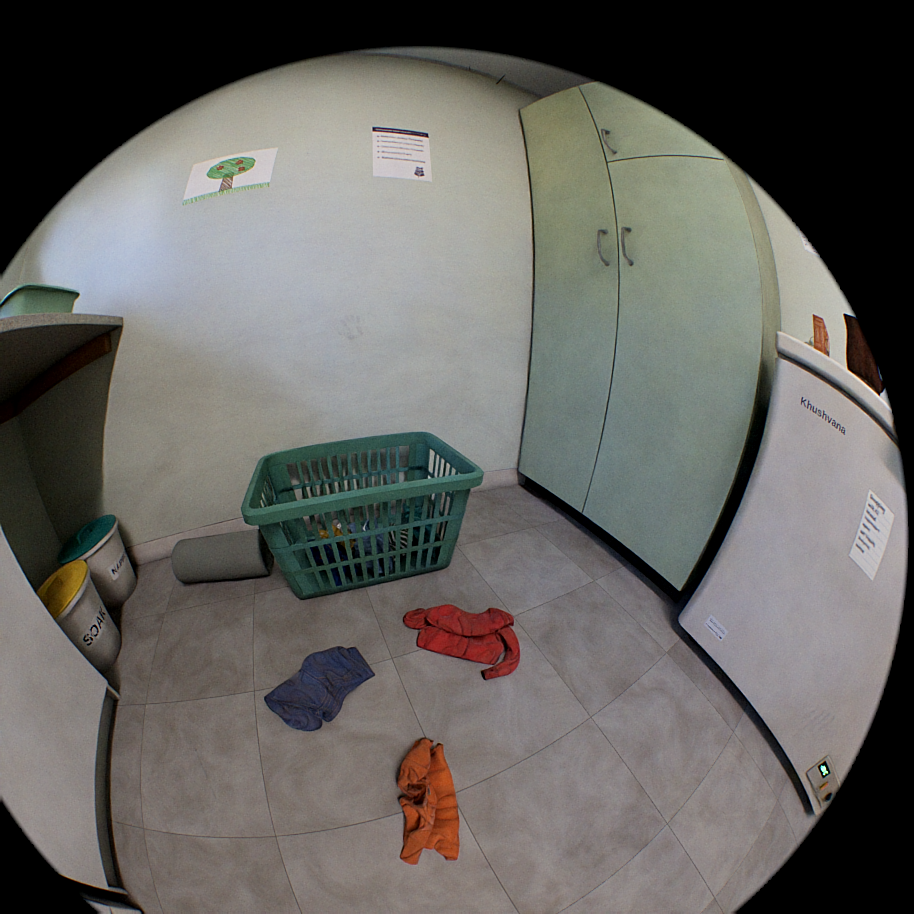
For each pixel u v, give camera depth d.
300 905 0.198
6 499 0.314
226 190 0.338
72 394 0.467
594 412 0.849
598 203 0.410
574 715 0.512
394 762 0.459
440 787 0.397
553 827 0.325
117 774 0.286
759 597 0.374
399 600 0.809
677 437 0.590
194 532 0.946
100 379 0.513
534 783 0.406
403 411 1.031
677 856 0.171
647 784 0.342
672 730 0.422
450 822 0.342
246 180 0.340
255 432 0.876
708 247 0.221
